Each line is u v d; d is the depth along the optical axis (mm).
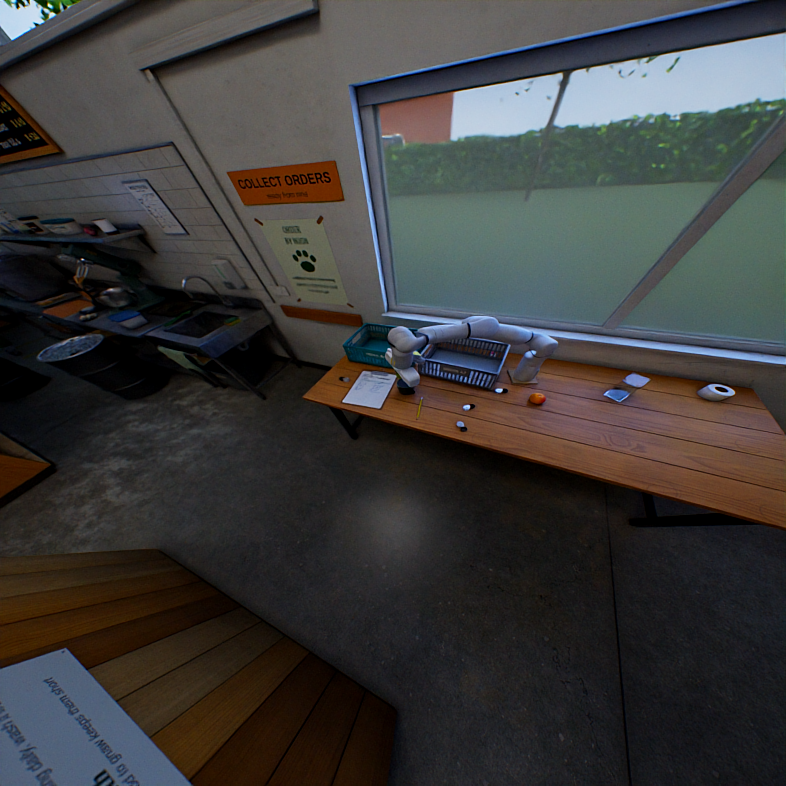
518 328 935
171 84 939
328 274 1474
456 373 1254
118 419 2335
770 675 981
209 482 1786
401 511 1537
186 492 1745
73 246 1767
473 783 867
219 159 1118
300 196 1129
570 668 1034
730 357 1053
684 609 1132
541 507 1489
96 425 2301
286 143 972
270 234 1372
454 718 968
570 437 1036
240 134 1002
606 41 595
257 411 2263
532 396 1162
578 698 978
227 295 2044
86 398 2604
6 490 1759
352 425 1869
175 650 844
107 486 1830
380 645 1127
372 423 2055
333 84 788
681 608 1135
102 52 929
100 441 2154
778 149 637
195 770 558
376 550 1397
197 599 1165
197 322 2060
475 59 671
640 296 1035
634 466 927
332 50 728
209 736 635
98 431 2243
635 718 935
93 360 2096
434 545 1392
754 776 835
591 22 560
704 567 1231
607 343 1195
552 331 1295
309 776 637
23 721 521
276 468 1824
